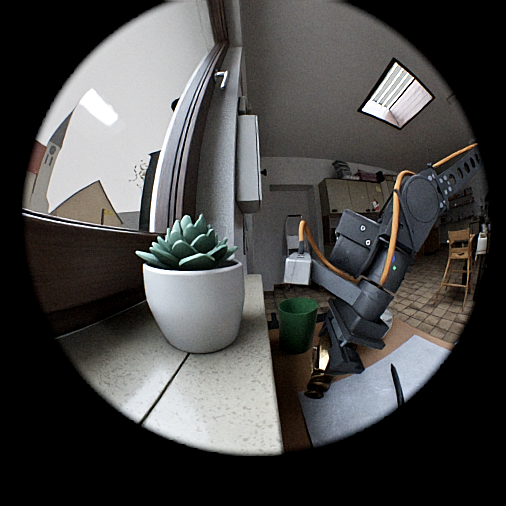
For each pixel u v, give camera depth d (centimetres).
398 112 115.0
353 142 207.0
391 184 214.9
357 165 281.2
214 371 5.3
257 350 7.8
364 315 11.2
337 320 13.0
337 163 245.1
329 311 20.2
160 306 6.5
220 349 7.5
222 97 39.4
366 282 13.1
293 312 25.1
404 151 182.4
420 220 8.3
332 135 199.3
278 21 35.2
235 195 36.8
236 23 28.2
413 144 148.2
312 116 163.1
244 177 37.5
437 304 50.9
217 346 7.3
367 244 13.3
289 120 176.3
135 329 7.4
